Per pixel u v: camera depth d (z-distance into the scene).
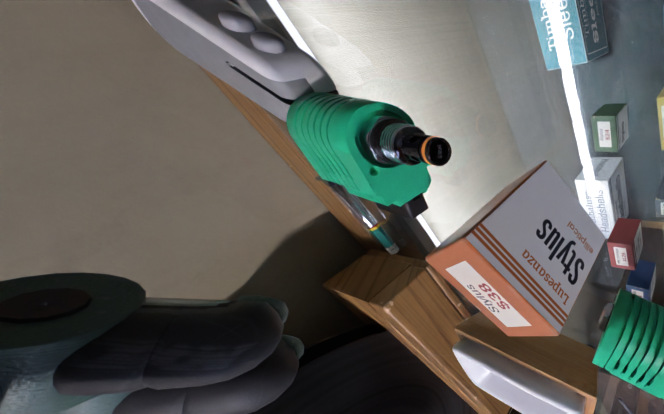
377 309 0.216
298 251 0.257
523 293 0.090
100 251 0.173
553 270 0.103
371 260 0.264
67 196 0.163
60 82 0.159
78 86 0.164
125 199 0.179
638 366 0.131
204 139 0.206
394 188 0.139
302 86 0.133
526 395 0.246
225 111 0.214
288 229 0.250
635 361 0.129
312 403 0.207
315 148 0.126
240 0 0.182
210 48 0.128
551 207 0.113
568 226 0.117
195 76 0.200
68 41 0.160
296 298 0.258
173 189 0.195
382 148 0.119
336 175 0.135
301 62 0.133
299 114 0.123
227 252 0.219
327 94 0.130
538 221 0.105
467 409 0.352
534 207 0.106
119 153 0.176
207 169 0.208
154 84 0.186
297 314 0.260
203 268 0.209
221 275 0.217
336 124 0.115
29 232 0.154
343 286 0.238
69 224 0.164
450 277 0.102
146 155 0.185
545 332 0.098
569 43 0.481
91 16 0.166
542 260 0.101
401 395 0.270
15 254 0.152
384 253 0.270
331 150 0.122
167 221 0.194
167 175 0.193
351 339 0.250
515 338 0.210
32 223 0.155
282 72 0.127
